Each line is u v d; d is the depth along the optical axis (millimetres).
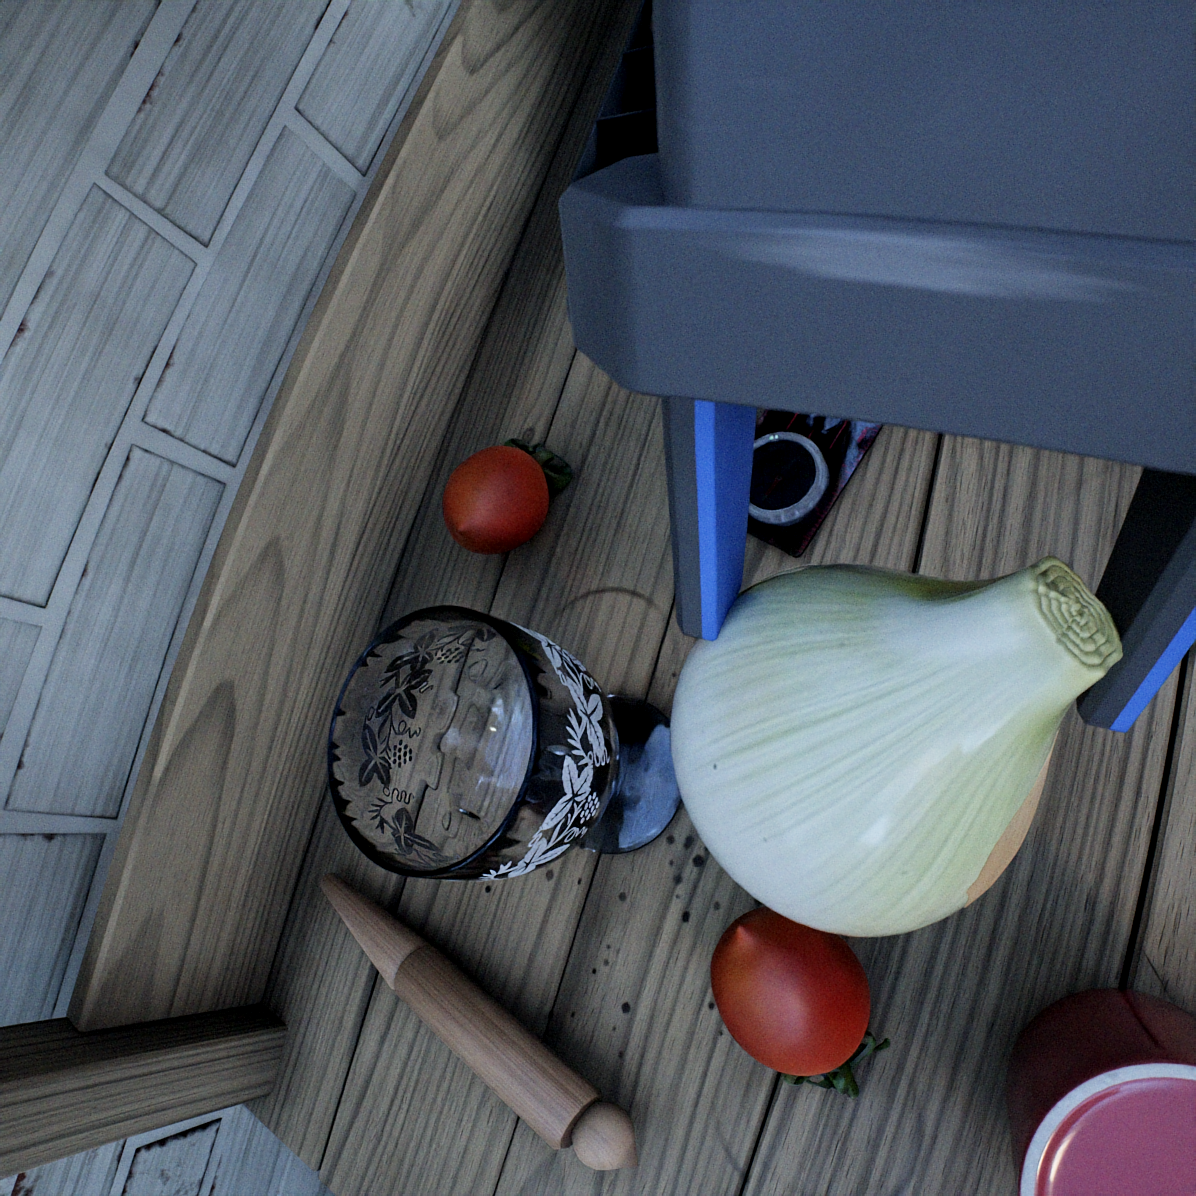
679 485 119
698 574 133
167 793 363
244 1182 516
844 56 64
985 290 71
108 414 363
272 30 388
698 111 73
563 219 98
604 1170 308
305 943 432
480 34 443
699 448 112
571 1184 313
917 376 80
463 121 448
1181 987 228
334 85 431
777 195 76
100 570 373
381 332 430
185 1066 361
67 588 362
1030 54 58
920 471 331
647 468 407
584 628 397
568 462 435
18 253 312
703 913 323
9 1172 290
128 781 407
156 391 383
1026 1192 164
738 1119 289
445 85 429
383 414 444
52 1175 390
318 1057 403
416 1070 369
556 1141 285
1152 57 55
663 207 81
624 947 336
